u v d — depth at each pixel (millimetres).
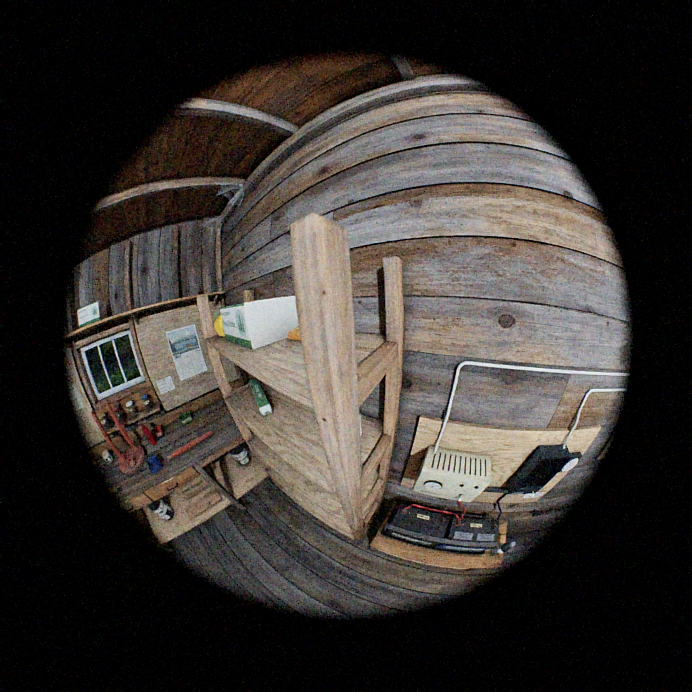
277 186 588
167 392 784
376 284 476
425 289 401
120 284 414
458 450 420
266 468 947
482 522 291
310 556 465
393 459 626
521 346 280
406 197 349
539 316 236
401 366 471
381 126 266
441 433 436
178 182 347
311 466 403
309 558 446
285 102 200
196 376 1034
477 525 290
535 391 262
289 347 437
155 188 242
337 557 472
